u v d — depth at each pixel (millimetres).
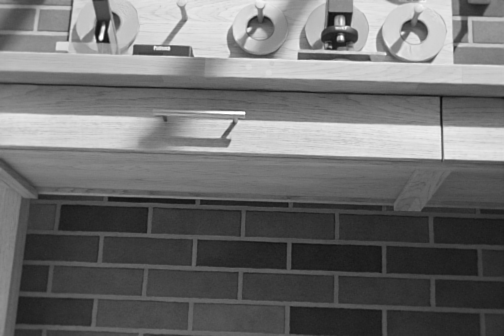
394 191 1758
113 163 1630
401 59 2038
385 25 2053
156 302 1898
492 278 1899
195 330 1878
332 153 1462
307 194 1814
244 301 1895
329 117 1483
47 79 1493
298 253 1925
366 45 2060
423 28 2071
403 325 1872
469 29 2085
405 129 1473
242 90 1508
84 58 1468
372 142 1467
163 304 1896
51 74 1469
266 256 1925
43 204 1972
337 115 1483
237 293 1900
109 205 1968
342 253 1923
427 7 2065
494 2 2106
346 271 1910
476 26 2087
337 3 1639
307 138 1472
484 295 1888
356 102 1490
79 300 1903
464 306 1881
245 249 1930
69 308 1898
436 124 1475
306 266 1916
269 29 2079
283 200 1865
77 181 1782
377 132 1472
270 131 1477
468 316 1875
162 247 1936
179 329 1879
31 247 1942
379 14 2085
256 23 2084
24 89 1510
